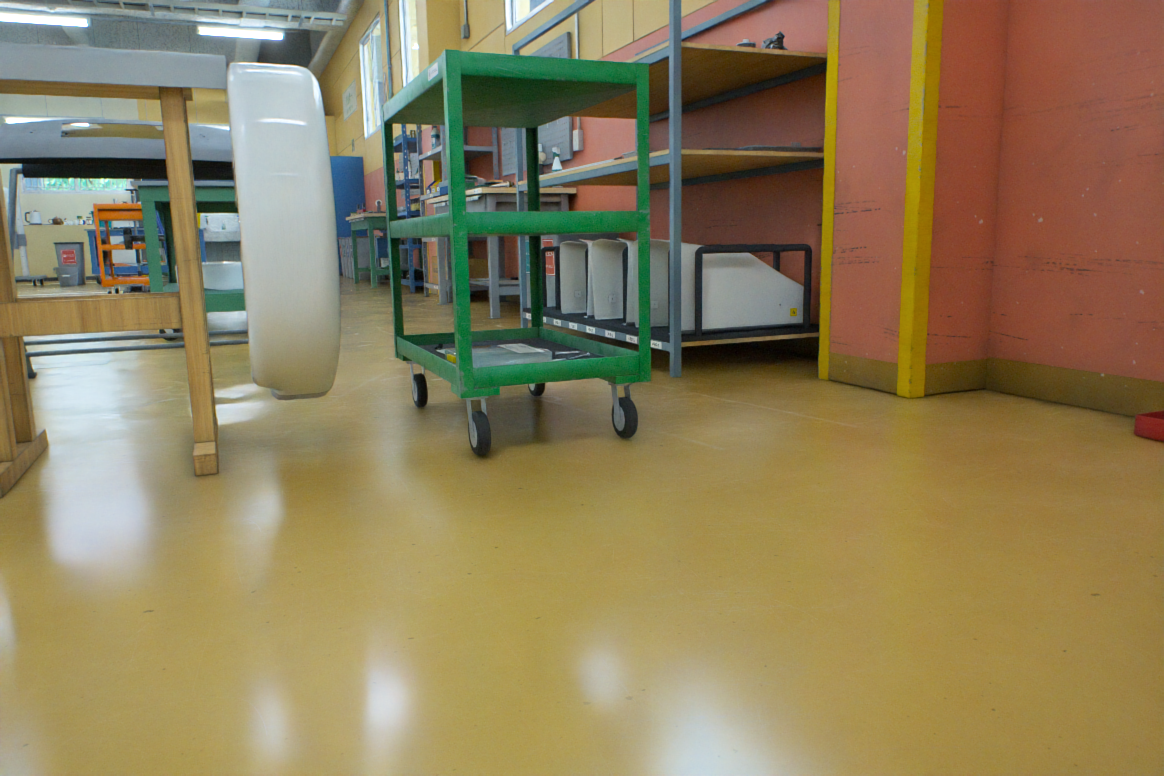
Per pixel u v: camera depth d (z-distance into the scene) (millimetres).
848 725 833
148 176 3247
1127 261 2153
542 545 1341
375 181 12123
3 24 14988
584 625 1060
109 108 15903
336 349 1893
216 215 16866
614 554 1297
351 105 13535
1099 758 773
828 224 2739
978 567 1219
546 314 4048
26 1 10944
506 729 837
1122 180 2147
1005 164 2460
